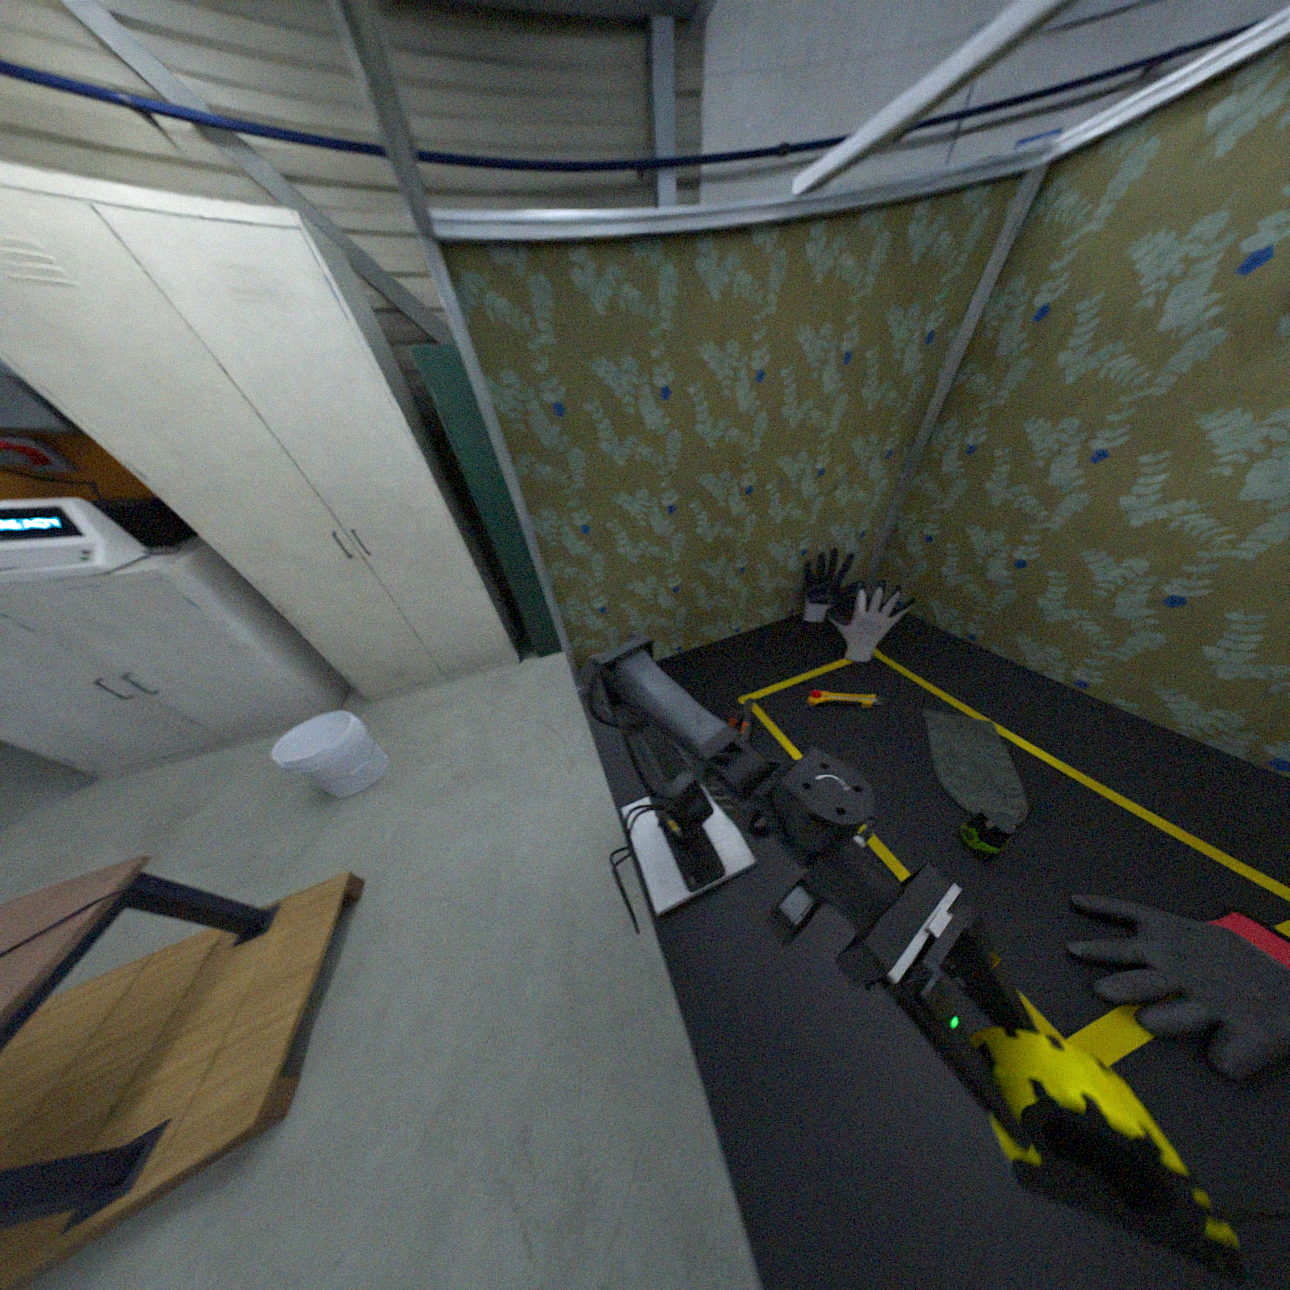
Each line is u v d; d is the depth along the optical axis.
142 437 1.552
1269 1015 0.490
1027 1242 0.404
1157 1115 0.453
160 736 2.145
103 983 1.373
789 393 0.798
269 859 1.720
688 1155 0.996
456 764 2.001
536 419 0.657
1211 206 0.633
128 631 1.829
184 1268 1.026
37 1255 1.021
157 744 2.166
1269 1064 0.481
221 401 1.543
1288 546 0.640
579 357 0.632
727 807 0.387
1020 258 0.786
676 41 1.850
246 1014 1.238
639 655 0.481
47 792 2.201
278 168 1.704
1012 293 0.802
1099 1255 0.402
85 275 1.354
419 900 1.497
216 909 1.293
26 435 1.918
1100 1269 0.398
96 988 1.367
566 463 0.713
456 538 2.044
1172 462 0.693
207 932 1.431
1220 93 0.623
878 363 0.837
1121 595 0.778
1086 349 0.738
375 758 1.958
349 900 1.512
